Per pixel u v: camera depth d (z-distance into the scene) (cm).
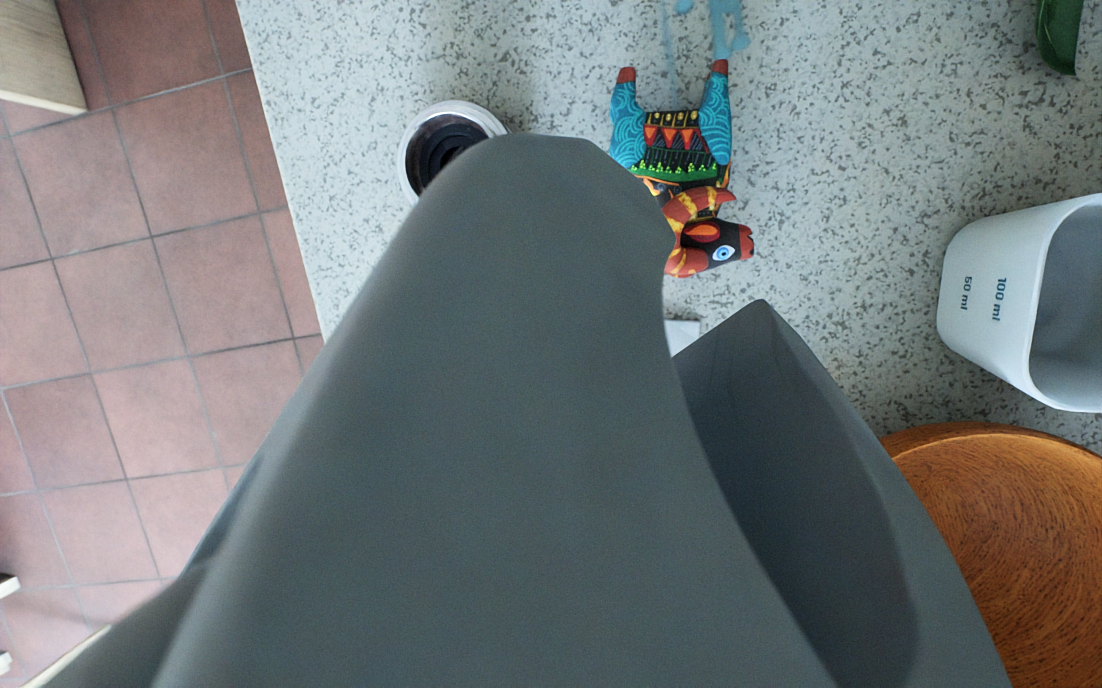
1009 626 20.9
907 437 17.8
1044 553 20.5
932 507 22.1
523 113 22.2
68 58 118.6
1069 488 19.0
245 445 133.7
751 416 8.1
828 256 21.5
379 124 23.2
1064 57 18.8
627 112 18.9
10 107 125.0
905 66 19.9
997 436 16.9
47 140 125.2
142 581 147.4
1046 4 18.3
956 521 22.1
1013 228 16.6
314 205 24.3
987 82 19.6
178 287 127.7
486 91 22.2
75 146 124.5
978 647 5.2
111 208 126.3
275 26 23.0
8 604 156.6
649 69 21.2
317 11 22.6
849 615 5.3
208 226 123.5
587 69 21.5
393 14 22.2
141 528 143.8
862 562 5.6
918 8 19.4
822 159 20.9
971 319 18.3
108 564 148.0
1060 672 19.3
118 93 120.3
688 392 9.8
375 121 23.2
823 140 20.7
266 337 126.9
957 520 22.0
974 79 19.6
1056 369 18.8
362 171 23.7
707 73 20.9
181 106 118.7
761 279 22.1
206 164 120.6
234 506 5.7
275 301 124.7
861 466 6.4
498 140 5.3
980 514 21.7
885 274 21.4
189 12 114.3
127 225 126.5
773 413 7.8
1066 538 19.8
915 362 21.8
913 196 20.7
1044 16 18.5
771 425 7.8
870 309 21.7
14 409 142.2
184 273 126.8
